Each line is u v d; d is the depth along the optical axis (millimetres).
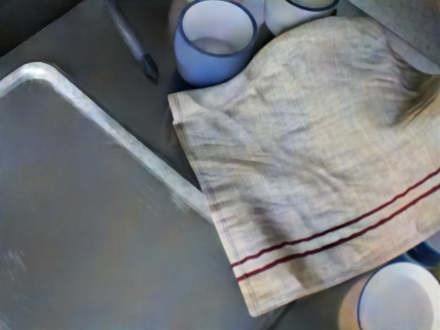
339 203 421
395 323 344
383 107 409
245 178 433
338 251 399
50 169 456
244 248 396
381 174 413
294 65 464
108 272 396
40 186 445
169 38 552
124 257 404
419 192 382
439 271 377
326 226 414
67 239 414
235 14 497
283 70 474
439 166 377
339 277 383
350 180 427
